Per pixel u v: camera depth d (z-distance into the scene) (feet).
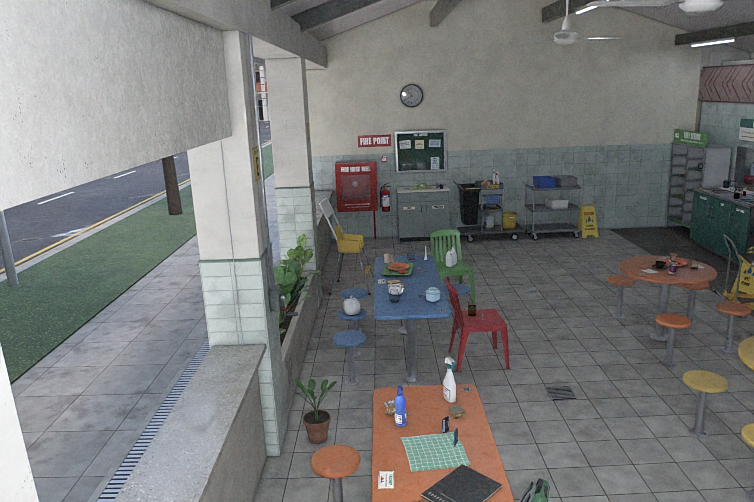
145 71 7.574
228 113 11.775
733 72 29.223
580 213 33.015
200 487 8.408
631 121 32.745
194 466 8.900
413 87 32.159
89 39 6.085
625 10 31.183
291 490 12.775
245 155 12.150
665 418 14.864
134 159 7.149
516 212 34.119
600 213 34.144
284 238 22.740
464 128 32.842
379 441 10.225
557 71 32.029
